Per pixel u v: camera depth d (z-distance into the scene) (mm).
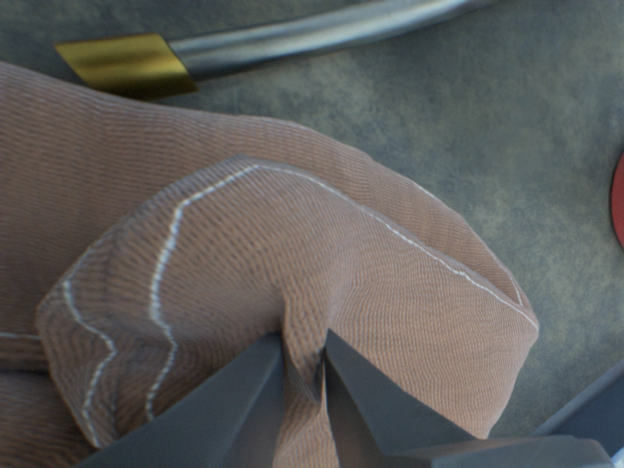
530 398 224
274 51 149
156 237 84
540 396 227
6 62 139
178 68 138
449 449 63
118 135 124
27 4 140
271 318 101
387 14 162
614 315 245
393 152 181
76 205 122
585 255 231
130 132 125
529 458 57
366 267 119
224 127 131
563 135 217
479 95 196
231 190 92
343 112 172
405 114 182
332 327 117
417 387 144
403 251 133
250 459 79
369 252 120
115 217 125
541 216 216
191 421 71
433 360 147
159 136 126
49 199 120
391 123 180
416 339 141
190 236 86
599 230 234
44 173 120
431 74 186
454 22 188
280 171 103
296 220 98
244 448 75
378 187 159
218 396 78
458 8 175
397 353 138
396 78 180
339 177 146
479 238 196
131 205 126
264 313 99
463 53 191
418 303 138
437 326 145
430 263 143
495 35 197
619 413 214
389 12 162
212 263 88
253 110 160
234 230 89
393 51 179
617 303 245
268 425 90
